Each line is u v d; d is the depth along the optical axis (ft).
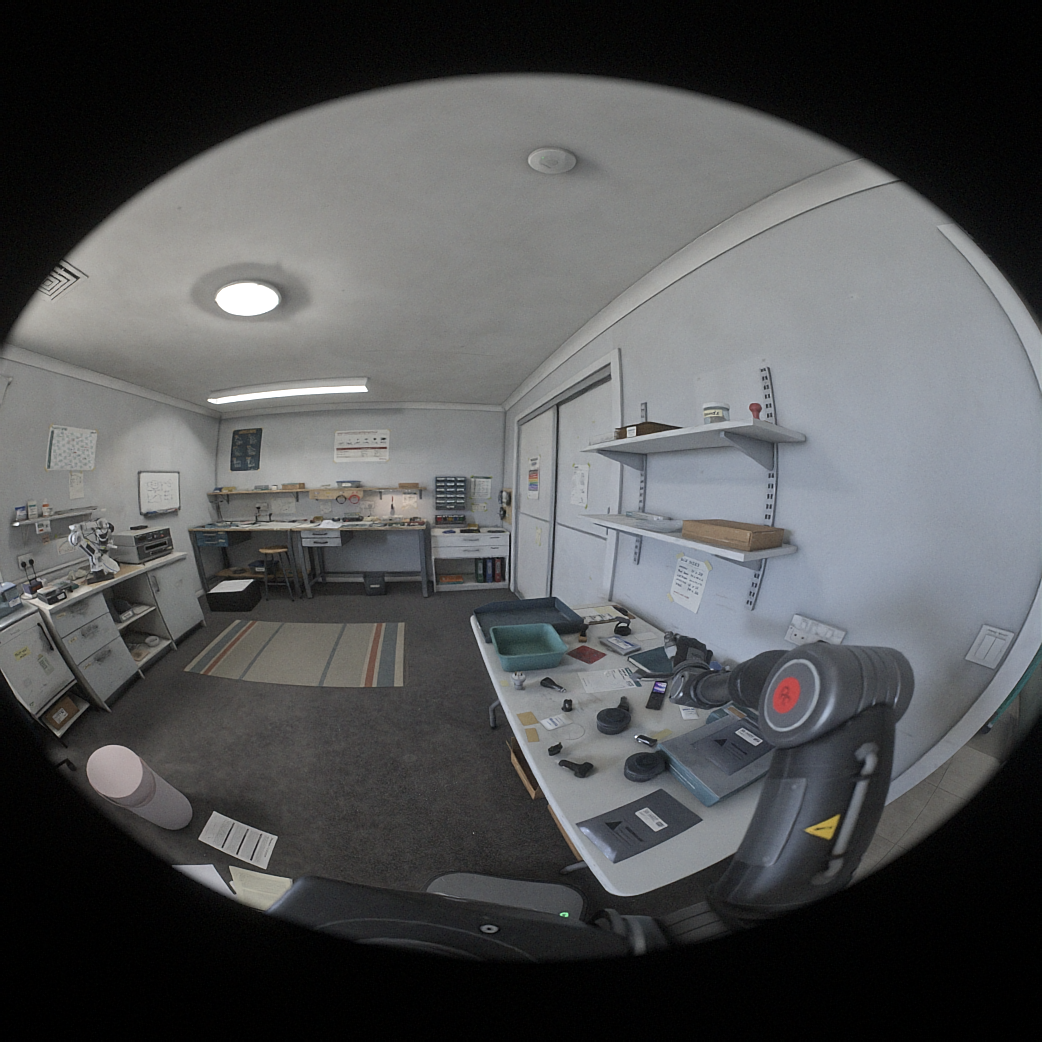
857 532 1.451
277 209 0.783
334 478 9.900
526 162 0.798
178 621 4.218
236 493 8.810
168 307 1.533
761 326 1.846
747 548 1.791
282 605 7.666
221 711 2.700
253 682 3.829
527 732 1.713
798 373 1.699
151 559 4.018
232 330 3.035
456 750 3.228
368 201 1.131
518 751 3.047
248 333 3.340
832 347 1.319
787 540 2.035
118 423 3.191
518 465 9.820
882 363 0.995
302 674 4.537
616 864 0.466
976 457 0.542
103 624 1.904
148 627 3.525
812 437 1.741
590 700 2.107
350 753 2.773
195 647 4.238
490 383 8.229
